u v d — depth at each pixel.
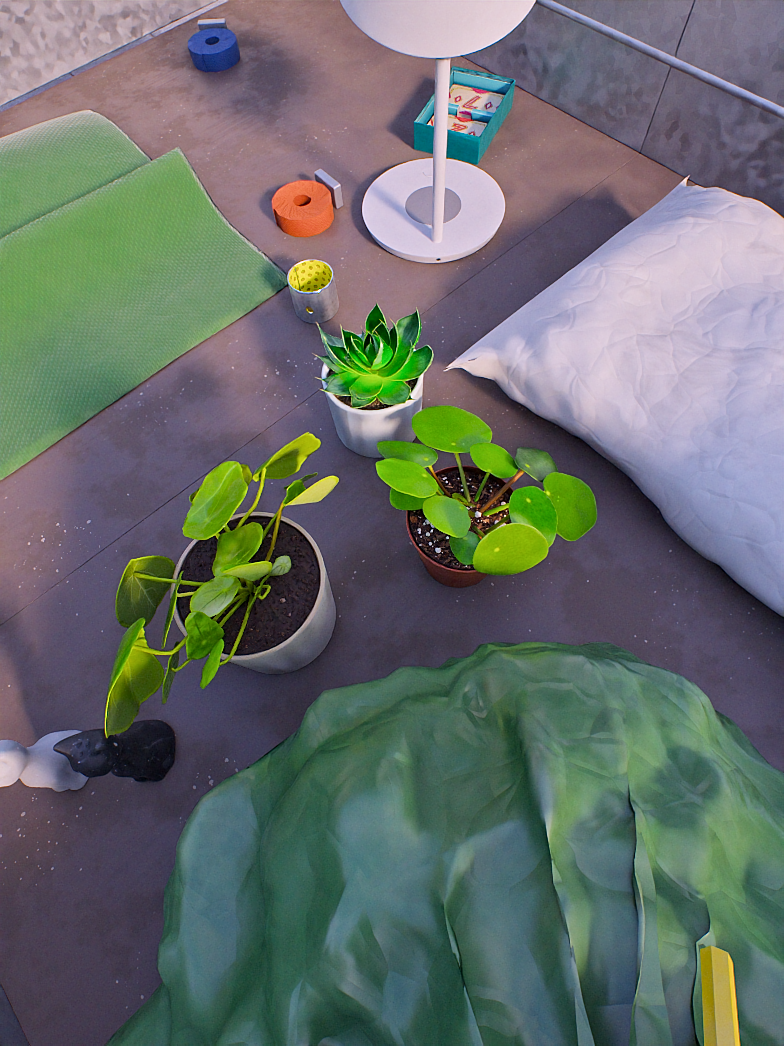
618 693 0.269
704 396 0.481
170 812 0.463
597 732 0.237
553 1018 0.165
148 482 0.594
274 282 0.701
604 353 0.509
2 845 0.459
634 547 0.540
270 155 0.809
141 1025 0.257
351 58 0.901
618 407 0.499
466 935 0.181
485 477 0.454
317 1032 0.191
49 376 0.649
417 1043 0.176
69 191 0.735
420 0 0.465
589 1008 0.166
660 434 0.488
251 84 0.884
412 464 0.416
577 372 0.510
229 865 0.264
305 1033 0.189
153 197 0.698
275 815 0.238
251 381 0.643
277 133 0.829
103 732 0.394
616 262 0.544
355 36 0.927
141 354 0.660
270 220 0.753
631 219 0.723
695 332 0.507
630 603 0.518
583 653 0.294
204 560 0.433
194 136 0.835
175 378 0.650
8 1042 0.392
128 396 0.642
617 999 0.168
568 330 0.521
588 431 0.527
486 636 0.511
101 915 0.436
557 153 0.783
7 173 0.722
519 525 0.373
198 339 0.668
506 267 0.698
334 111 0.845
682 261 0.539
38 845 0.458
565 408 0.528
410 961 0.189
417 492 0.394
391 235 0.707
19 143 0.744
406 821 0.205
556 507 0.443
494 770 0.229
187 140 0.832
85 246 0.677
